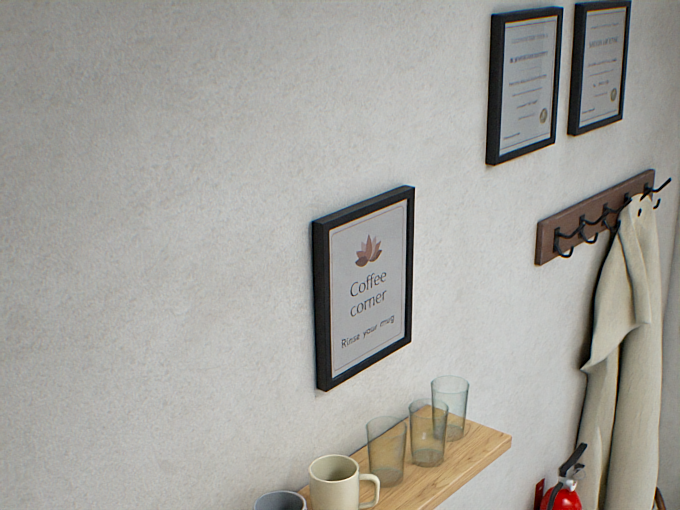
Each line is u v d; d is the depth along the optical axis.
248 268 1.455
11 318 1.135
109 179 1.180
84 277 1.207
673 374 3.080
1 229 1.074
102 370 1.291
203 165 1.302
